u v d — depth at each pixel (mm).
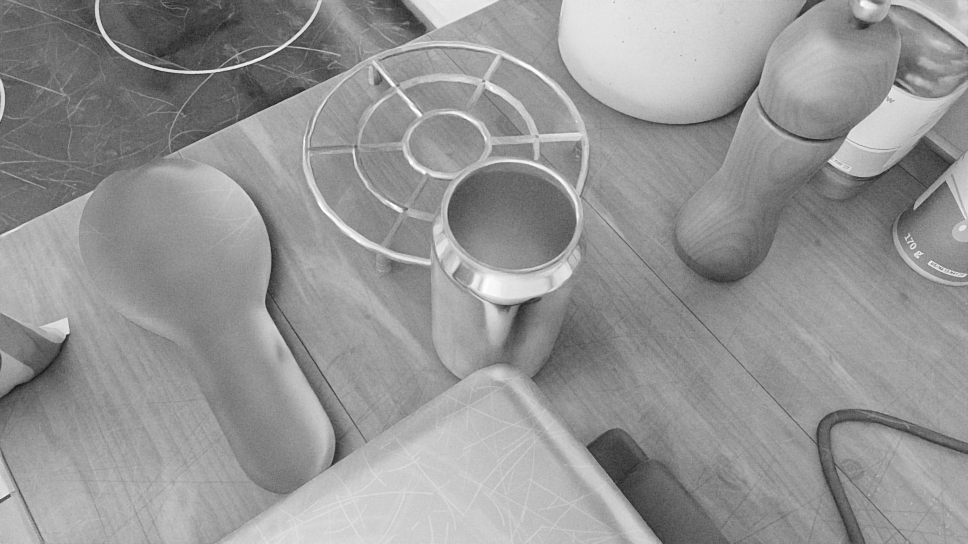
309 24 585
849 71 272
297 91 548
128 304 368
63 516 333
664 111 451
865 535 340
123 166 508
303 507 237
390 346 381
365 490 238
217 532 332
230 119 532
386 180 436
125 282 378
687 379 377
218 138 448
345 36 580
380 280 401
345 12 594
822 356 386
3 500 335
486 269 271
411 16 594
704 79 425
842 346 390
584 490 241
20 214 485
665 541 252
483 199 326
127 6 589
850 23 275
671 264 412
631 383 375
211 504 338
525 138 428
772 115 306
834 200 439
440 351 359
